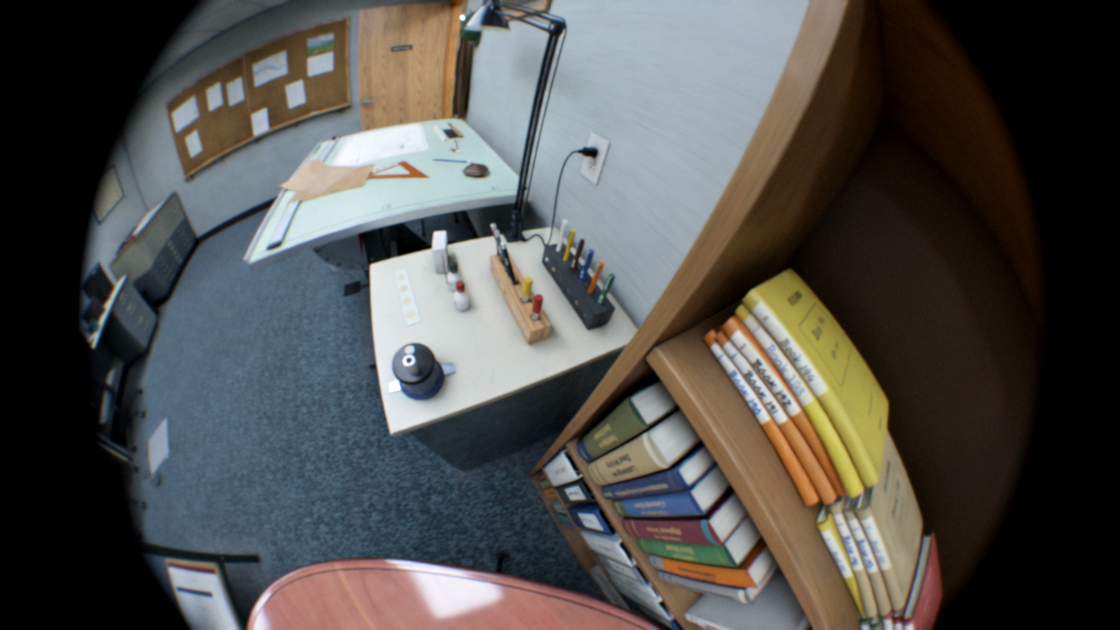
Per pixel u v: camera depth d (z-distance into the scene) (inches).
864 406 4.72
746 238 5.40
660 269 22.13
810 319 6.54
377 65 59.23
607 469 14.53
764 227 5.52
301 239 19.18
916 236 4.82
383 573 10.83
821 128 3.12
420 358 16.65
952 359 3.49
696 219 17.52
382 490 35.00
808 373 5.32
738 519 8.32
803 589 3.42
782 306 6.44
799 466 5.66
